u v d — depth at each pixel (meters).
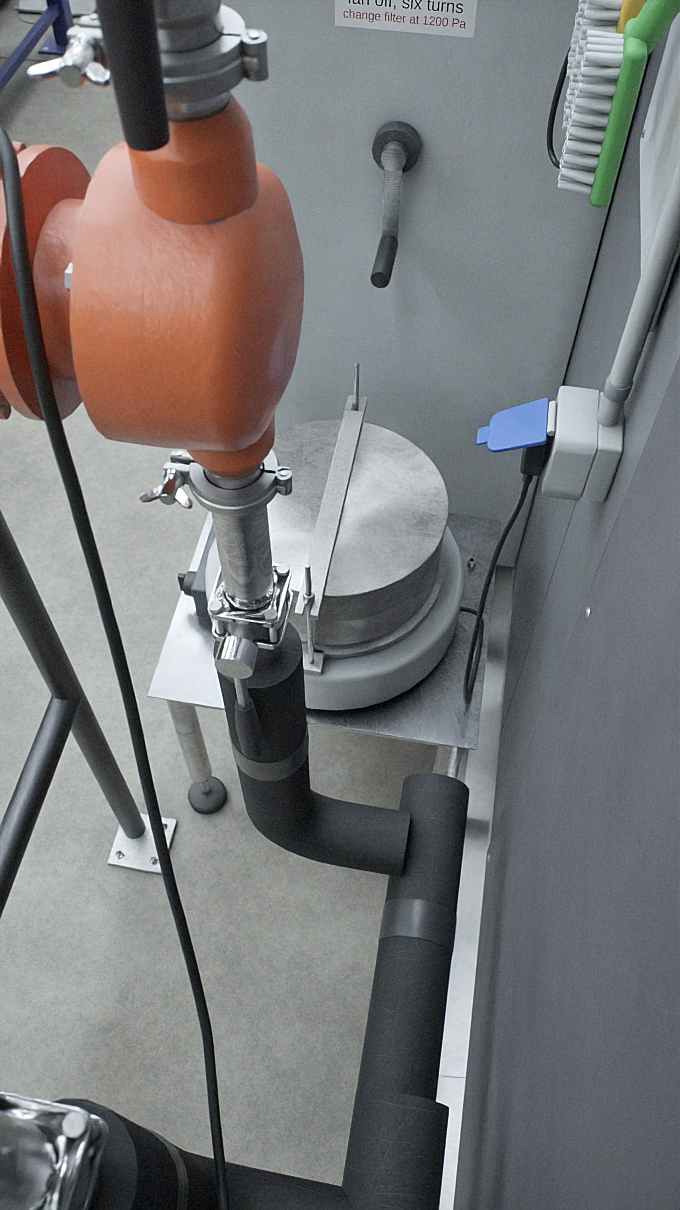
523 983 0.950
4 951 1.583
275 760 0.946
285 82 1.144
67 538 2.082
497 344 1.412
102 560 2.048
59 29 3.276
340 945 1.591
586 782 0.780
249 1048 1.500
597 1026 0.617
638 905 0.562
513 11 1.034
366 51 1.097
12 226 0.454
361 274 1.353
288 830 1.112
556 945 0.804
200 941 1.594
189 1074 1.478
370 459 1.291
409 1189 0.815
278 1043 1.505
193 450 0.598
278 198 0.495
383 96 1.137
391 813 1.169
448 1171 1.284
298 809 1.078
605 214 1.211
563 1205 0.634
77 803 1.733
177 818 1.717
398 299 1.377
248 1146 1.423
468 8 1.039
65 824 1.710
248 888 1.645
